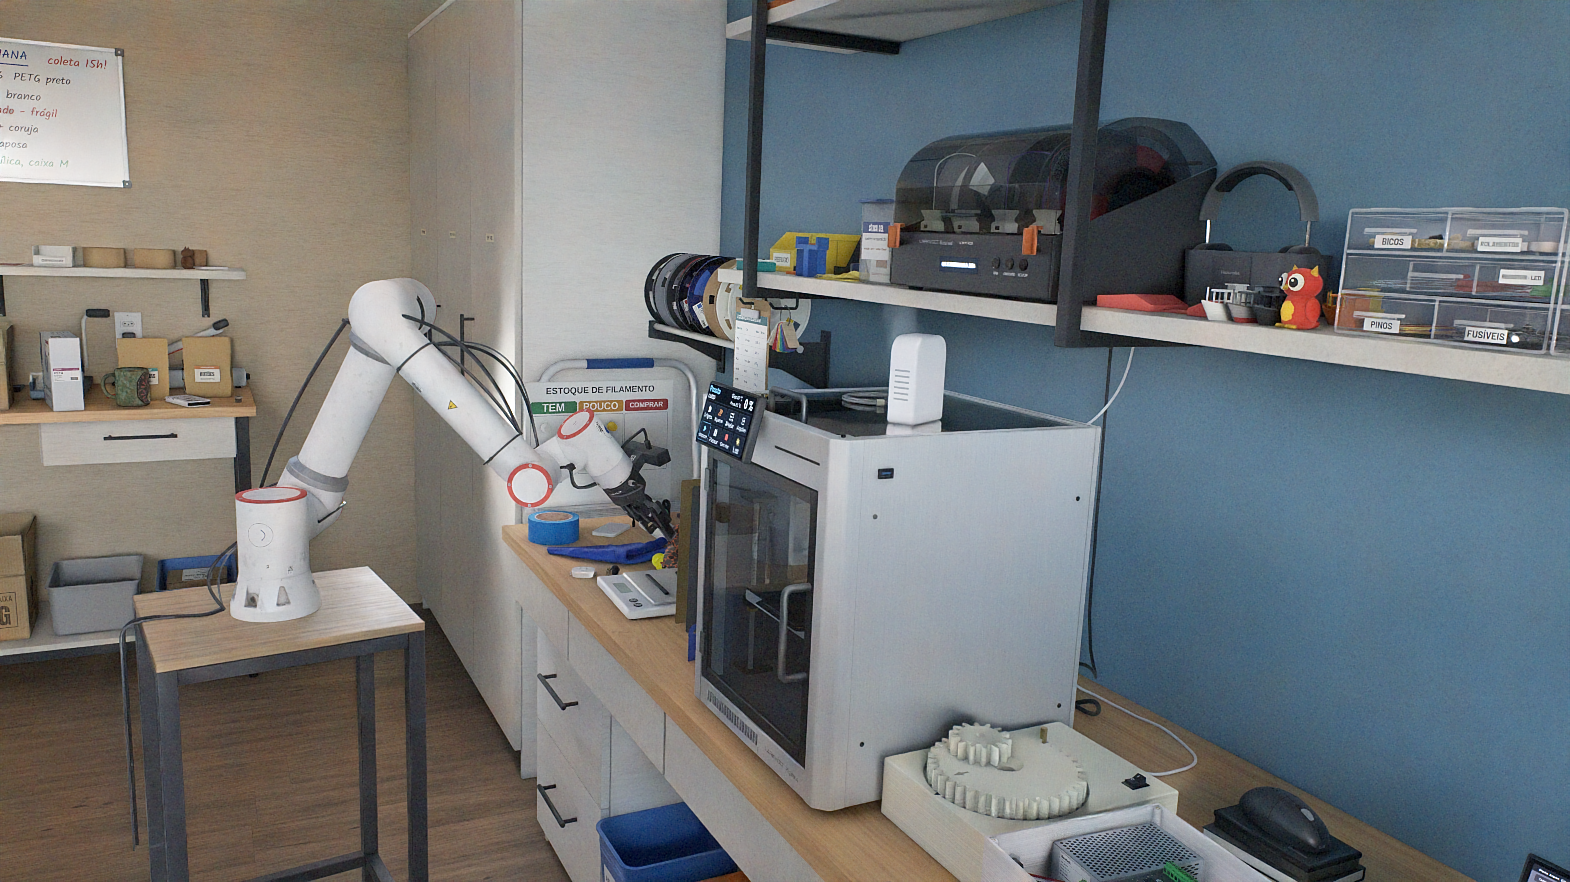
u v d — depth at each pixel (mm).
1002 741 1296
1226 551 1550
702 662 1609
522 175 2729
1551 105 1155
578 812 2384
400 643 1979
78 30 3545
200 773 2963
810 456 1294
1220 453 1552
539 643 2608
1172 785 1453
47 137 3551
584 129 2775
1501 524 1219
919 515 1308
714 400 1485
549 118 2732
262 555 1954
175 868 1828
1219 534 1560
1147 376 1665
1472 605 1251
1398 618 1330
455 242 3367
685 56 2861
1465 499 1252
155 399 3451
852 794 1335
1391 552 1334
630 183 2853
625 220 2864
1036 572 1407
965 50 2018
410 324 1944
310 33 3845
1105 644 1769
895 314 2259
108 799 2813
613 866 2143
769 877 1401
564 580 2188
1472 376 950
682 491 1898
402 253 4108
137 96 3648
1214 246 1444
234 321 3894
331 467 2093
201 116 3740
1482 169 1220
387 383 2098
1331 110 1378
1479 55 1217
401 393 4193
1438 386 1274
